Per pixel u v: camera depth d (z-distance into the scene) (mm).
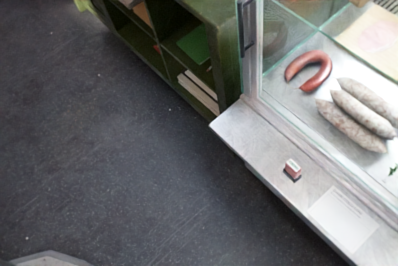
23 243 1778
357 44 1236
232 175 1804
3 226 1831
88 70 2215
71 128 2043
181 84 1825
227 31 1140
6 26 2474
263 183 1767
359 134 1062
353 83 1091
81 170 1918
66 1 2513
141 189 1830
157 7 1471
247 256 1626
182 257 1658
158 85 2102
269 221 1683
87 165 1927
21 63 2307
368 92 1071
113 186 1855
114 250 1710
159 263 1659
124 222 1764
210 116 1736
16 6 2552
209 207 1746
